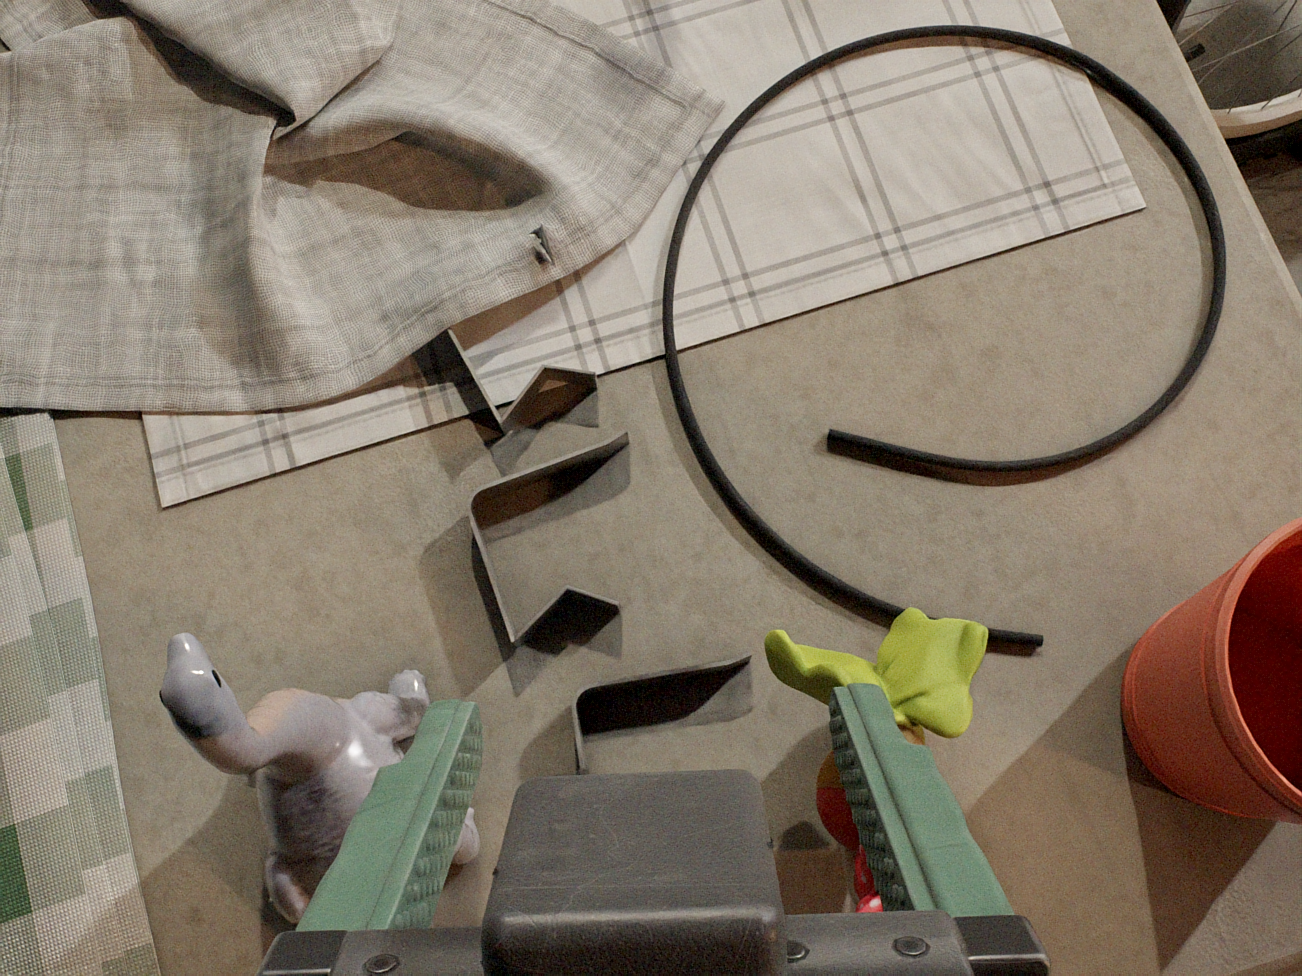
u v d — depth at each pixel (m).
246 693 0.416
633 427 0.435
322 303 0.448
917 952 0.151
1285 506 0.418
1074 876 0.391
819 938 0.155
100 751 0.411
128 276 0.454
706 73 0.468
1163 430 0.427
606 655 0.415
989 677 0.408
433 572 0.424
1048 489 0.423
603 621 0.418
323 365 0.440
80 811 0.405
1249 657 0.402
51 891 0.397
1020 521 0.421
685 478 0.429
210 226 0.456
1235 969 0.382
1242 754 0.310
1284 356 0.432
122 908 0.398
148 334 0.448
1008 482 0.424
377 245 0.453
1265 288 0.438
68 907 0.396
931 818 0.204
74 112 0.471
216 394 0.441
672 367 0.435
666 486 0.429
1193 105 0.458
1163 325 0.436
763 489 0.427
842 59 0.467
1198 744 0.337
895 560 0.419
